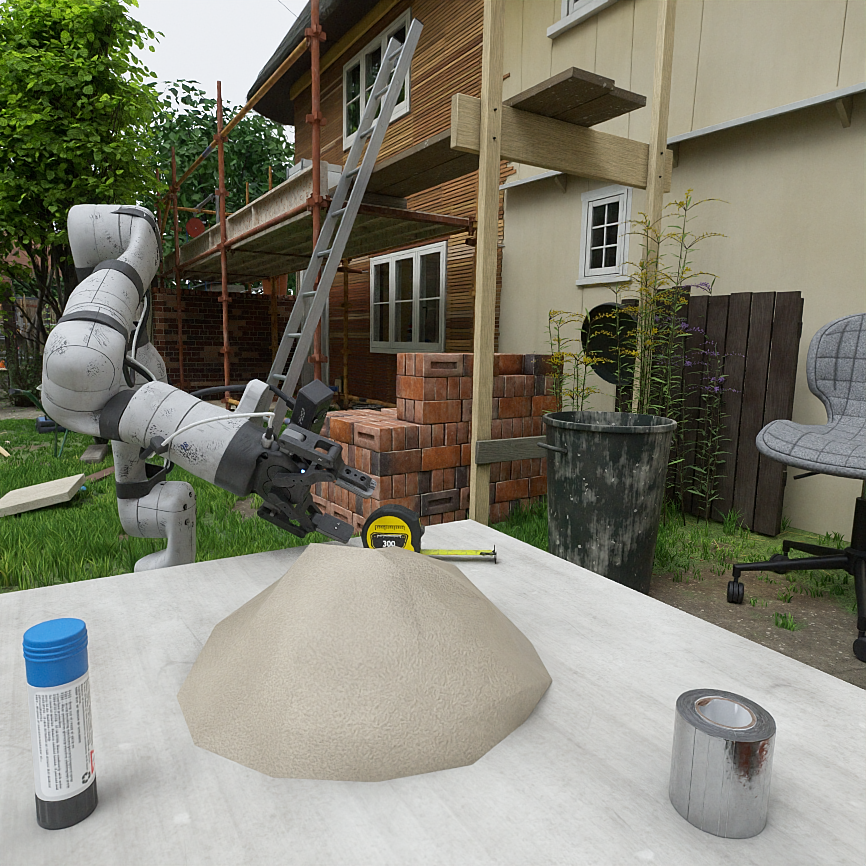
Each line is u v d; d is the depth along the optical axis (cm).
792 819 31.1
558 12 424.9
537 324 461.6
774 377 283.9
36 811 29.7
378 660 36.3
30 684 28.6
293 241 588.6
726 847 29.2
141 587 58.0
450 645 38.6
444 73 542.6
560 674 44.3
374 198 427.2
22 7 711.2
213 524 296.0
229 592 57.3
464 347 541.8
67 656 28.7
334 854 28.4
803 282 299.4
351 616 38.1
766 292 284.7
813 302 296.1
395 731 33.9
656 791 32.8
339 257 370.4
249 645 40.3
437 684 36.5
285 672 36.0
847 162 280.2
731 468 304.6
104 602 54.6
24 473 382.8
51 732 28.8
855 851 29.2
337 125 736.2
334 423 291.6
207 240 698.8
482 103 255.8
